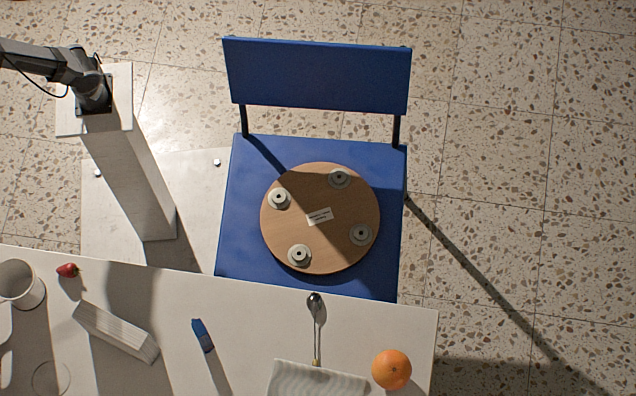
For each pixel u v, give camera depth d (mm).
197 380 1911
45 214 2844
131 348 1827
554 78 2938
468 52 2982
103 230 2805
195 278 1986
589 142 2858
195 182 2848
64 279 1997
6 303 1983
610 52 2962
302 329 1939
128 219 2627
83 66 1966
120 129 2080
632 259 2724
